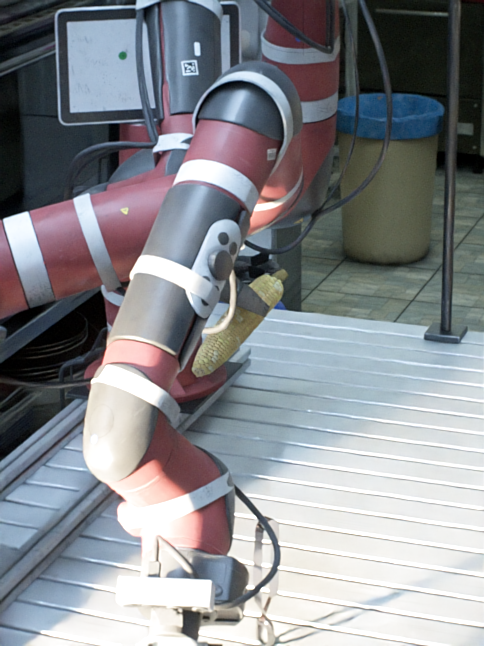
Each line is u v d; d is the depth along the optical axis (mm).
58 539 2100
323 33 2249
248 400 2575
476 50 6831
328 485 2294
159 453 1672
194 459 1714
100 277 1949
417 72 6946
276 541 1761
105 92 2376
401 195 5827
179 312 1696
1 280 1915
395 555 2103
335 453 2391
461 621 1950
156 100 2077
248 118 1787
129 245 1938
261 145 1790
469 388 2611
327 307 5523
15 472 2280
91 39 2347
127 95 2383
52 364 3844
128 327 1694
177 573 1678
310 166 2344
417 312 5472
